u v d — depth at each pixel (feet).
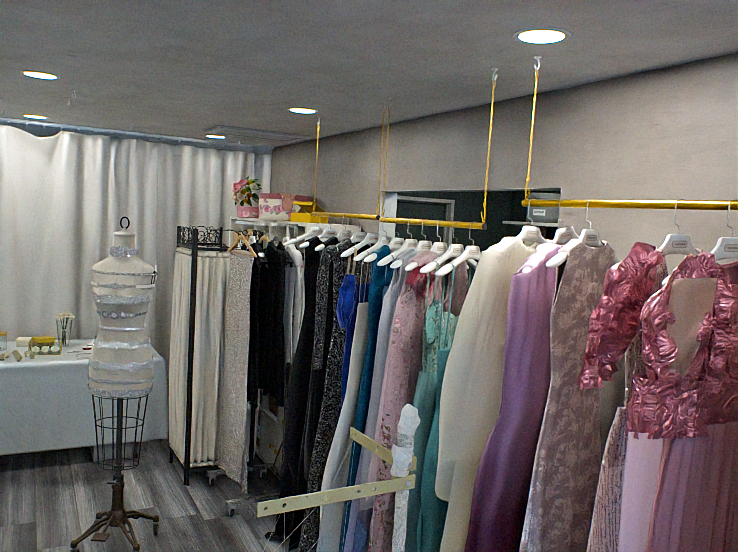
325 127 14.255
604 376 5.339
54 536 11.794
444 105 10.711
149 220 17.873
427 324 8.160
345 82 9.360
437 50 7.316
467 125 10.760
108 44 7.965
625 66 7.515
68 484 13.987
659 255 5.368
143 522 12.515
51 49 8.415
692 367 5.090
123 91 11.239
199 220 18.956
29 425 14.324
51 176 16.841
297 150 17.570
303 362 12.035
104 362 10.920
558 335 6.371
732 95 6.706
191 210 18.669
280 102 11.386
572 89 8.685
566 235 7.009
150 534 12.075
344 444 10.104
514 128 9.716
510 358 6.710
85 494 13.559
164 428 15.677
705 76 6.977
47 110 14.240
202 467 15.345
